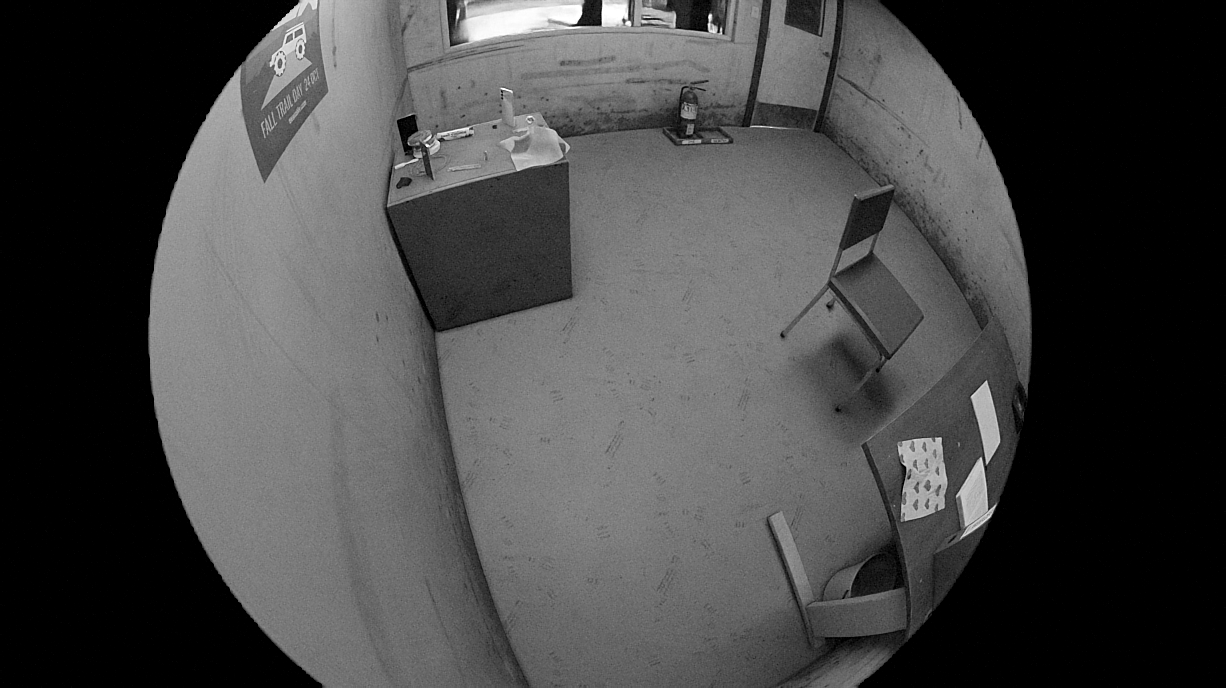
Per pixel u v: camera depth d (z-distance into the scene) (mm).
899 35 1328
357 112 898
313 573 312
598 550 1257
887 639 580
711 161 2590
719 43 2256
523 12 6969
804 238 2170
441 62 1908
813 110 2946
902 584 749
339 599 335
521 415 1545
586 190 2331
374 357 865
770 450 1456
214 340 261
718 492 1371
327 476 471
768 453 1450
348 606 346
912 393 1567
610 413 1556
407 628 474
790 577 1129
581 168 2471
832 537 1217
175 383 164
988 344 867
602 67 2298
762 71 2523
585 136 2732
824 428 1497
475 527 1288
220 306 280
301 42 389
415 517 795
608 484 1398
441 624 624
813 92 2755
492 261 1533
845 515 1264
